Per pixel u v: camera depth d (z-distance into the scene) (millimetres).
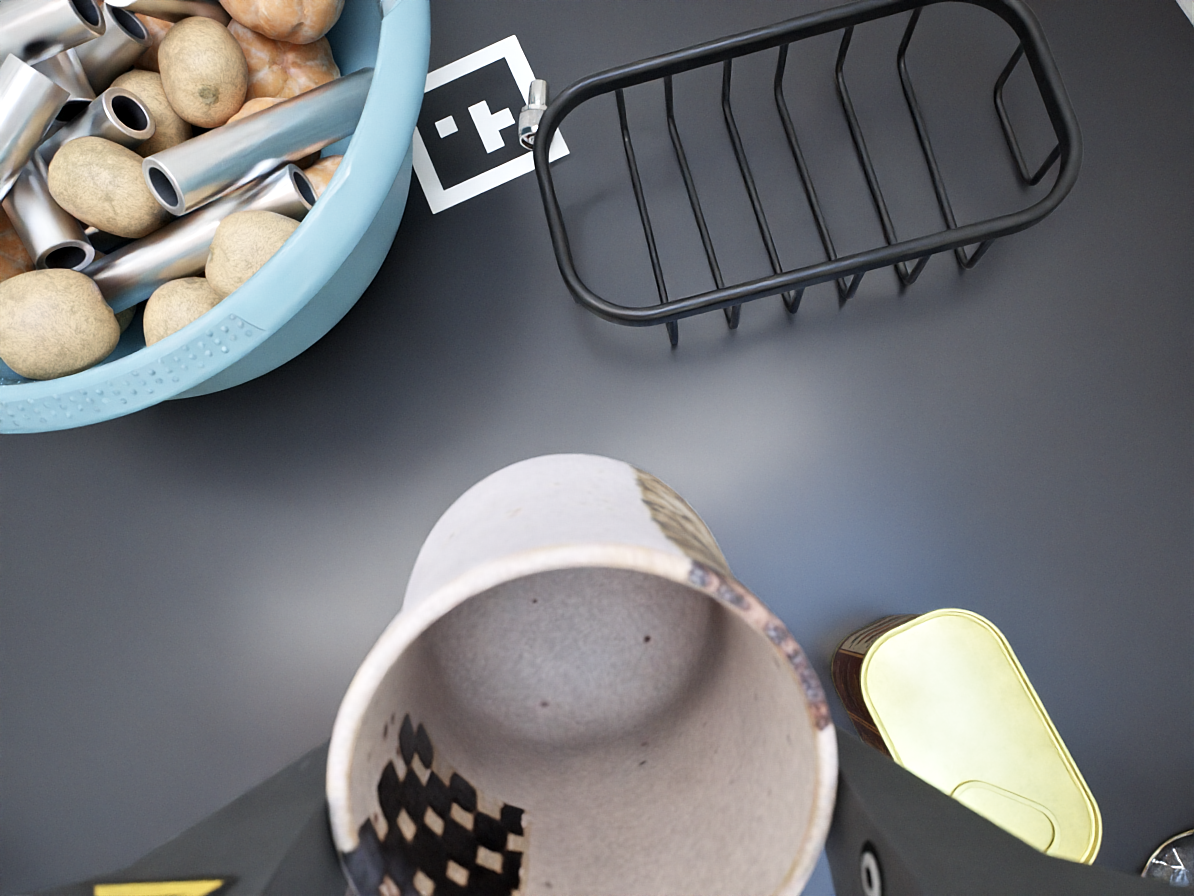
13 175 369
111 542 445
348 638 423
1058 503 400
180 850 96
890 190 436
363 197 323
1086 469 401
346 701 107
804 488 413
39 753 428
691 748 160
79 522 449
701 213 441
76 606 441
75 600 441
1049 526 398
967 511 403
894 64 449
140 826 416
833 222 436
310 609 428
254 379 454
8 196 379
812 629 401
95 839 417
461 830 138
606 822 153
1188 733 376
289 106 383
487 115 468
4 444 462
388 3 359
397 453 438
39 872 417
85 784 423
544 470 161
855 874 109
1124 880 89
